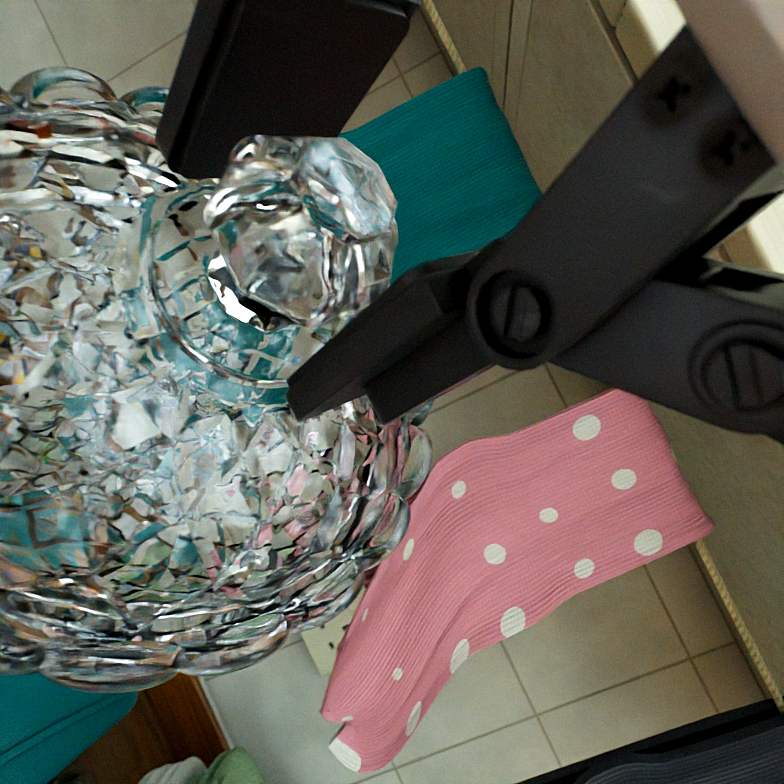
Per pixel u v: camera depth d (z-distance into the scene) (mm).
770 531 276
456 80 239
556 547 239
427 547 248
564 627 493
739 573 366
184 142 85
